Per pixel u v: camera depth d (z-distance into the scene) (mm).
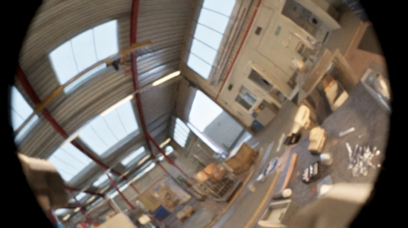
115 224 1232
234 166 3785
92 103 4197
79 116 3833
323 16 1568
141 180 12557
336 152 242
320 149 360
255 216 1177
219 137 10813
